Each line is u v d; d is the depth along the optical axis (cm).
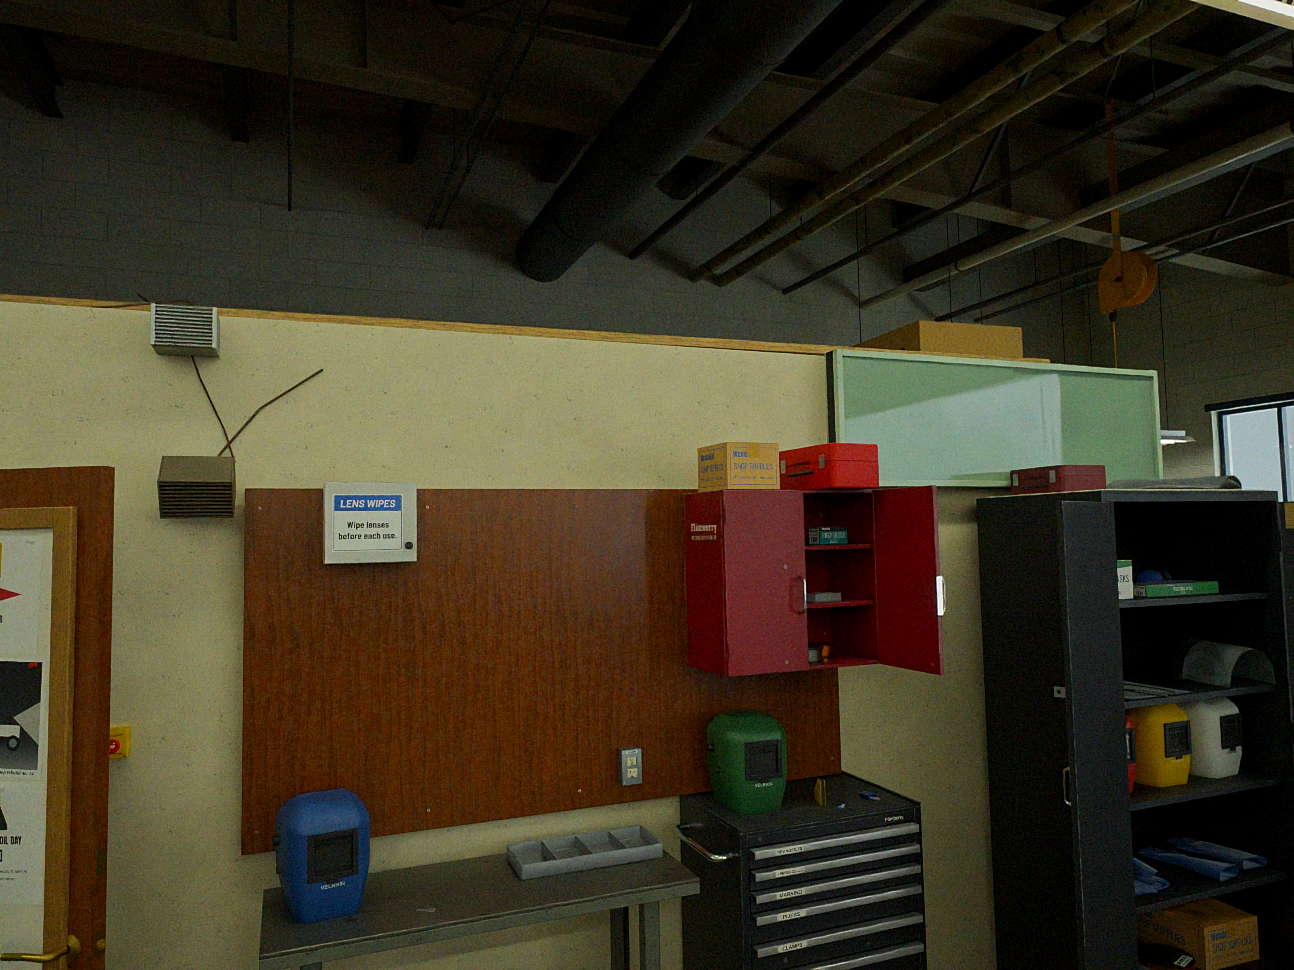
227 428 272.9
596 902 254.2
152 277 659.3
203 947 261.1
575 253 695.7
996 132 627.8
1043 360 409.7
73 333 259.6
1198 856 356.2
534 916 247.5
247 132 672.6
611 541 310.2
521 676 295.3
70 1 456.3
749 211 851.3
